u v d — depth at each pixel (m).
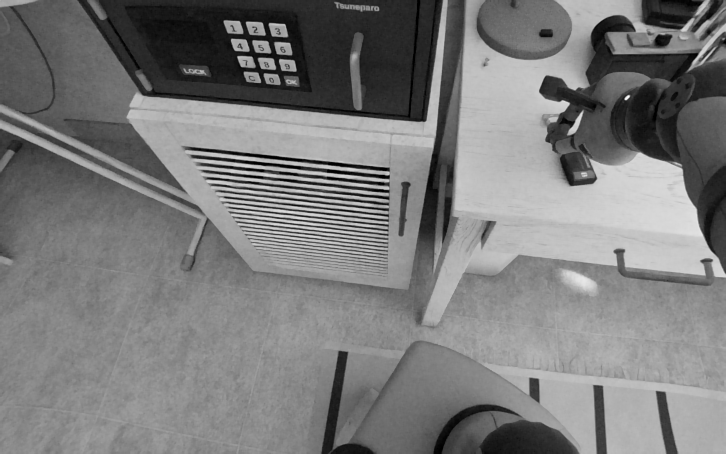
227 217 0.884
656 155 0.329
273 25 0.470
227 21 0.475
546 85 0.388
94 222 1.376
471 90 0.614
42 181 1.460
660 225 0.505
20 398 1.123
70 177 1.464
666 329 1.168
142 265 1.301
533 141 0.568
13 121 1.518
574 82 0.617
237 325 1.207
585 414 1.069
